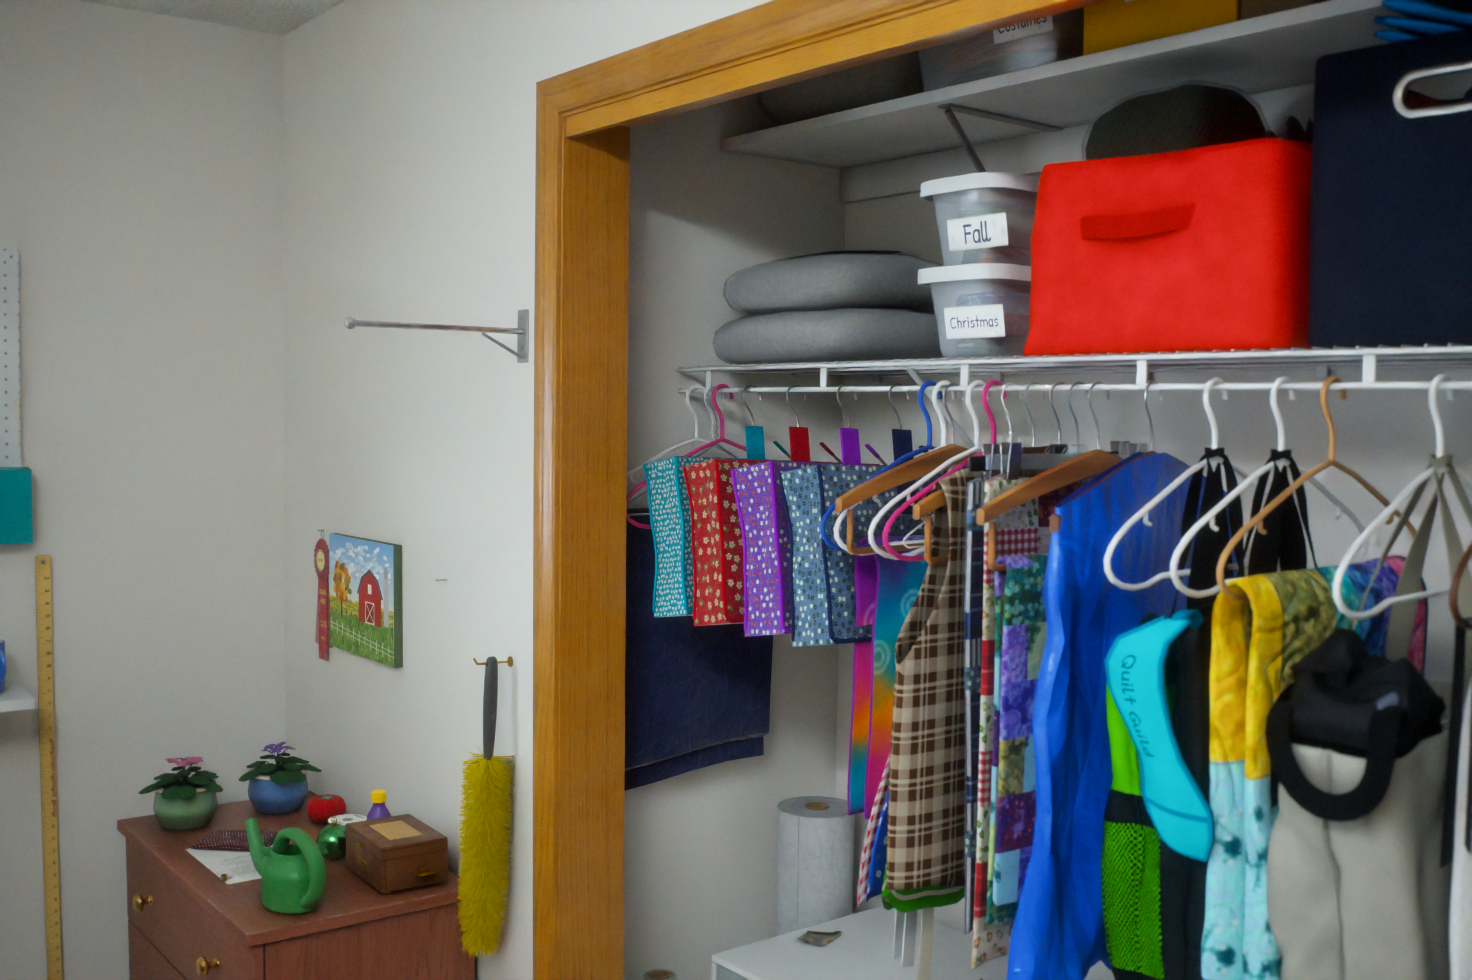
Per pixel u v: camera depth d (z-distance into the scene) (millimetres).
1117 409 2245
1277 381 1580
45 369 2786
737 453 2595
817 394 2709
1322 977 1409
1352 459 1937
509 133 2284
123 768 2919
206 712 3023
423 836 2401
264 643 3096
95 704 2878
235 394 3028
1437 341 1467
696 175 2504
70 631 2841
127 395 2888
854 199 2681
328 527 2912
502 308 2315
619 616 2263
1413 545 1506
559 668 2200
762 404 2626
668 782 2535
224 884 2382
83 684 2861
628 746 2394
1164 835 1504
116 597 2894
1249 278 1636
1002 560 1691
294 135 3013
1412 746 1338
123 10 2839
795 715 2717
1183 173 1716
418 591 2587
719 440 2401
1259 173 1630
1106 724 1653
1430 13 1484
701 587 2184
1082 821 1648
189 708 3000
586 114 2108
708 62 1851
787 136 2398
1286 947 1436
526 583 2276
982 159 2427
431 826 2572
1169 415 2169
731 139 2504
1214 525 1516
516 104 2265
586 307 2194
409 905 2327
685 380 2513
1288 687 1412
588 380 2203
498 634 2353
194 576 2993
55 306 2791
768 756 2680
